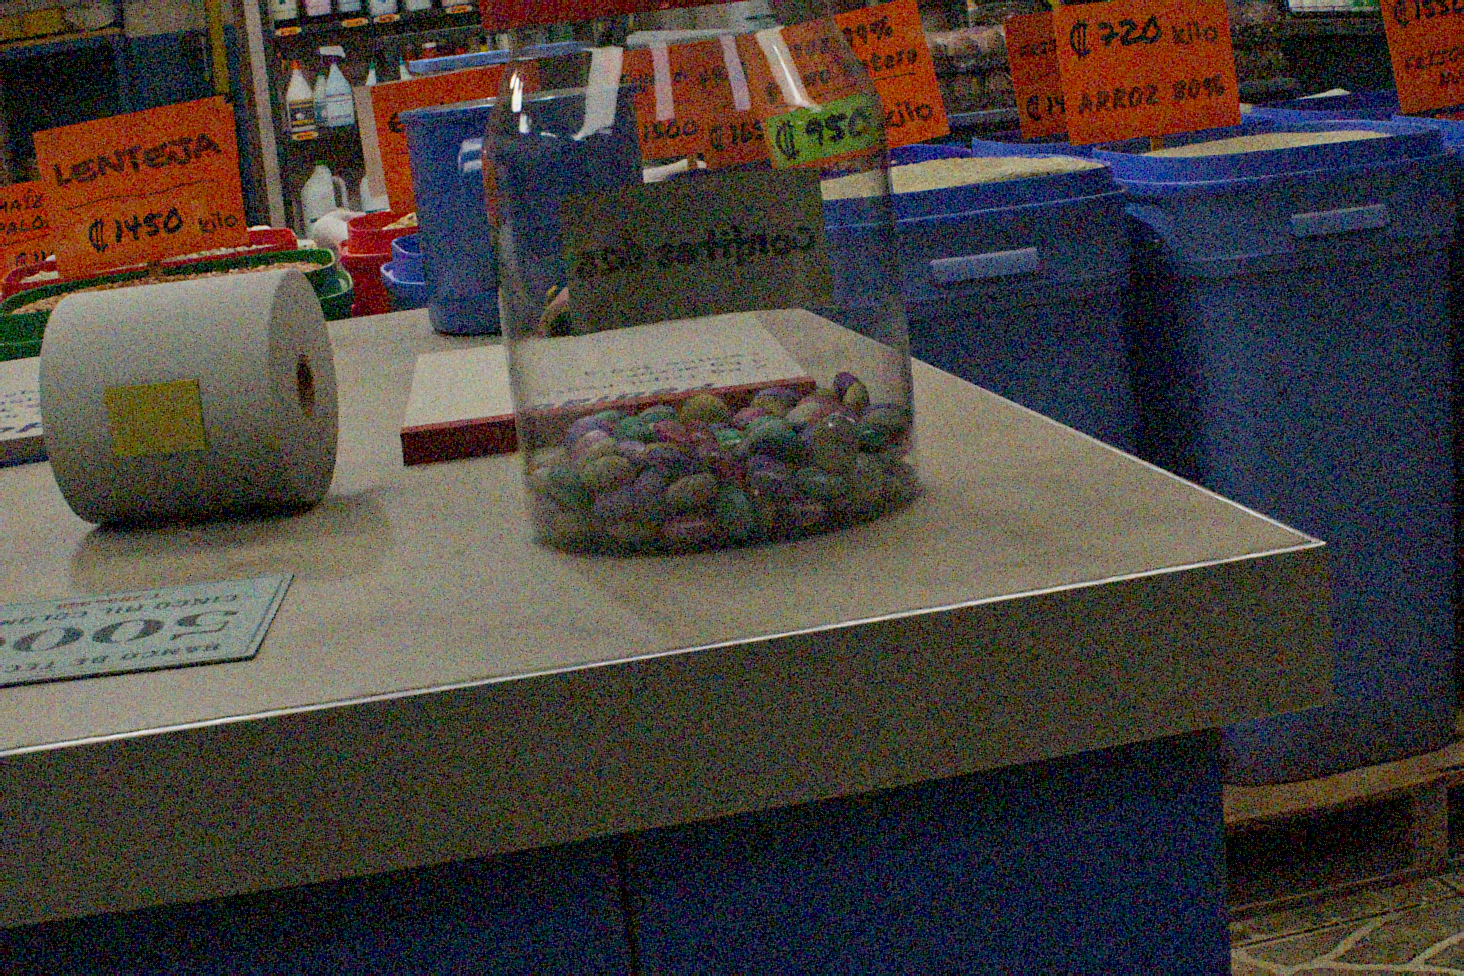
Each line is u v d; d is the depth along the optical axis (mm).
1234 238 2421
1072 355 2412
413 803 403
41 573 528
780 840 424
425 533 525
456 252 846
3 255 3537
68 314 558
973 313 2381
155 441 546
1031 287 2378
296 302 567
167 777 394
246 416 543
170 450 546
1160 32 2666
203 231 2469
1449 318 2523
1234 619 428
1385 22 2727
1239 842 2746
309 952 410
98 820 393
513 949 417
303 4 8180
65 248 2457
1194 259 2436
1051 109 3052
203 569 513
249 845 399
